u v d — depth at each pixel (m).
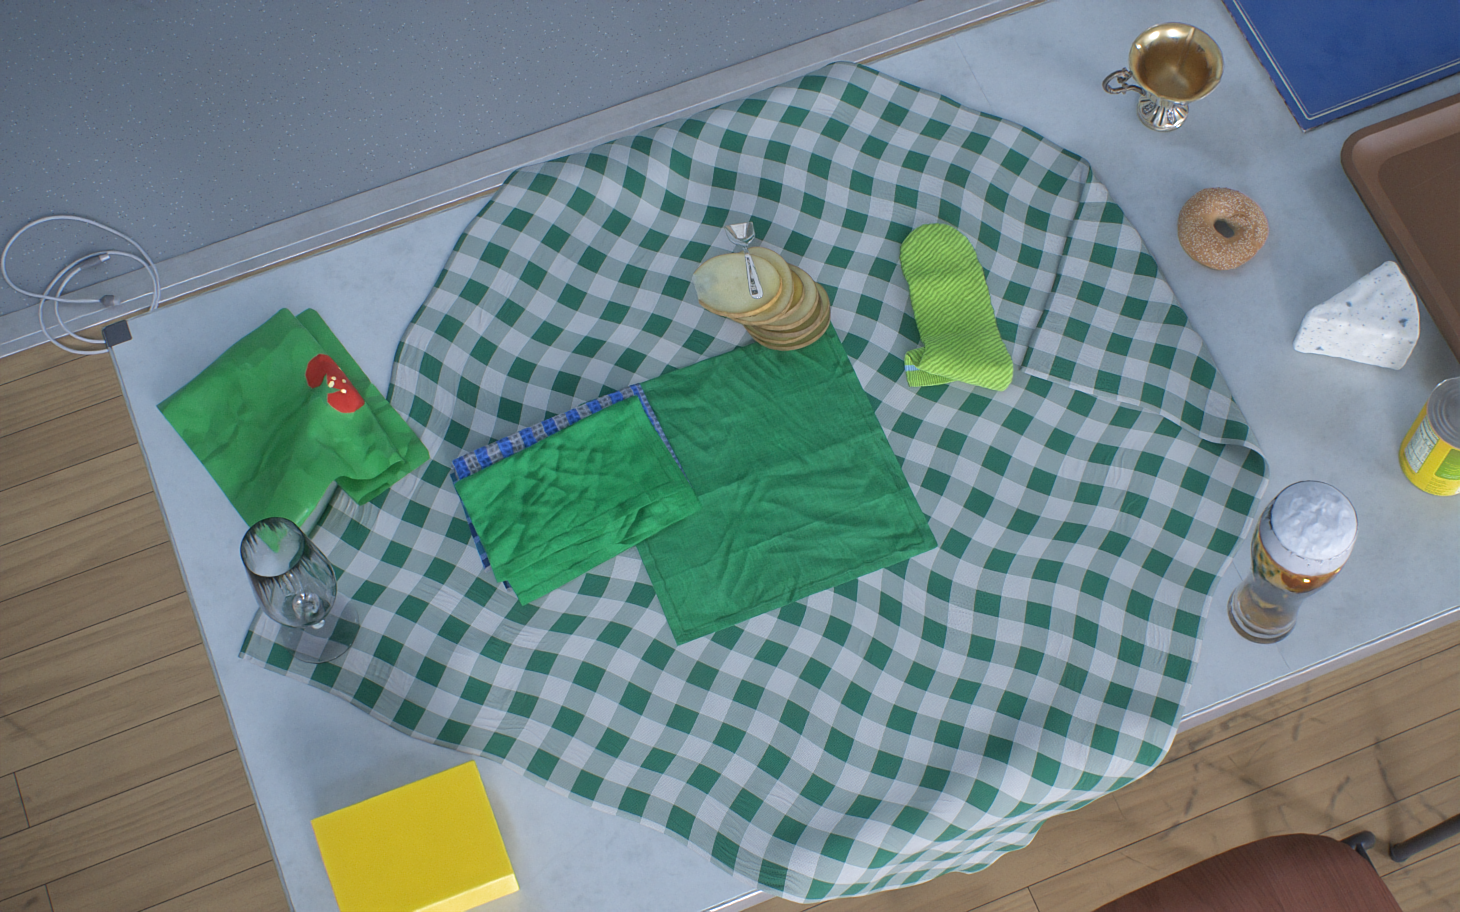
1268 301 2.245
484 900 1.989
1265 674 2.084
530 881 2.006
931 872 2.126
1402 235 2.266
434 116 3.212
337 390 2.172
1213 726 2.837
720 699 2.074
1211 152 2.316
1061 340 2.224
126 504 2.966
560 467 2.152
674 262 2.264
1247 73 2.356
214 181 3.169
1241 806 2.794
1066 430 2.186
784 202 2.292
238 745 2.059
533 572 2.117
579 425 2.161
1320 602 2.113
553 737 2.060
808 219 2.284
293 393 2.186
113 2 3.294
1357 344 2.183
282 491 2.134
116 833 2.784
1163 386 2.203
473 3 3.292
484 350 2.223
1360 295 2.170
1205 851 2.771
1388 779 2.808
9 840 2.780
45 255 3.120
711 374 2.209
